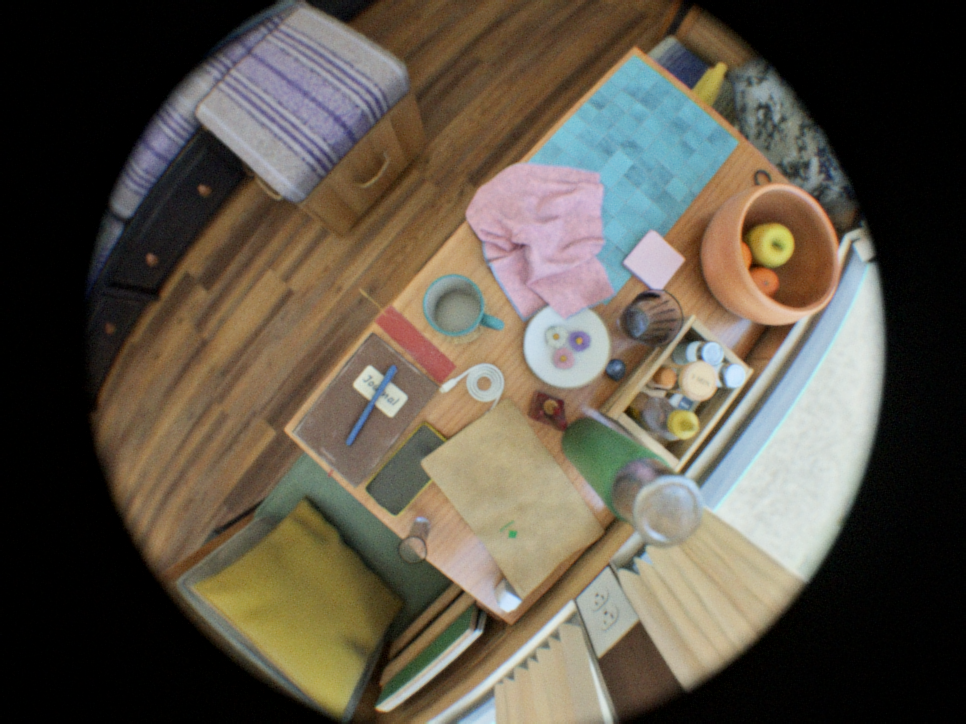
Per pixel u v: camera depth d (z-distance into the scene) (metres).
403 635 0.706
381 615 0.704
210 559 0.627
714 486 0.480
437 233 1.320
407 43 1.346
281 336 1.309
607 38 1.345
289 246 1.320
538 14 1.349
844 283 0.488
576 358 0.560
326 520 0.819
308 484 0.825
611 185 0.572
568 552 0.554
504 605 0.517
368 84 0.858
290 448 1.296
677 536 0.291
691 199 0.572
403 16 1.350
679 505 0.292
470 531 0.557
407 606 0.813
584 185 0.548
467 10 1.351
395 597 0.786
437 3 1.352
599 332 0.553
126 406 1.302
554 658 0.381
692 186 0.572
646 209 0.571
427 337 0.567
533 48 1.344
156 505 1.288
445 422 0.563
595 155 0.574
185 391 1.303
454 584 0.713
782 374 0.492
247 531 0.741
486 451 0.556
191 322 1.312
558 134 0.575
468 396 0.564
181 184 1.071
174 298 1.315
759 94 0.680
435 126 1.333
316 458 0.561
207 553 0.677
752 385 0.509
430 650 0.572
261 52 0.860
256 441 1.297
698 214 0.572
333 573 0.694
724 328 0.566
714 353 0.472
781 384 0.484
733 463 0.480
